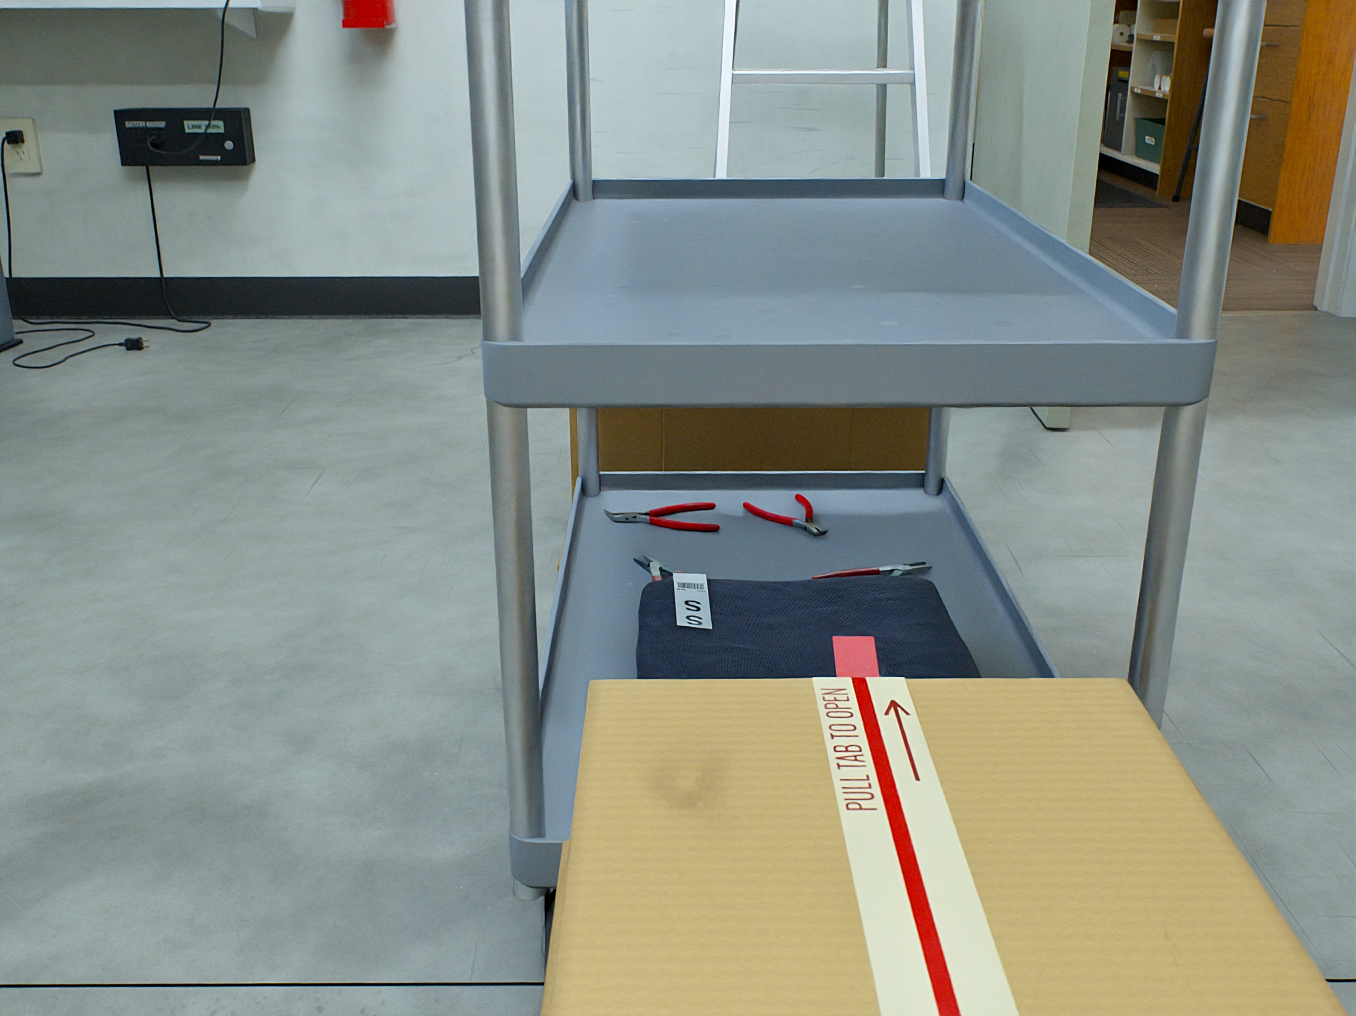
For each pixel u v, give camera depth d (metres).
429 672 1.507
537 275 1.074
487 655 1.545
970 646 1.234
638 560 1.406
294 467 2.161
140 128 2.938
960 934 0.507
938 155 3.029
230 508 1.989
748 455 1.717
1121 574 1.758
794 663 1.088
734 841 0.564
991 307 0.977
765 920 0.516
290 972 1.045
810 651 1.107
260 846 1.199
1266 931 0.509
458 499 2.023
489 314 0.788
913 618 1.147
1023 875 0.542
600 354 0.791
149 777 1.305
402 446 2.261
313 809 1.254
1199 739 1.369
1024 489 2.060
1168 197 5.010
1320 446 2.253
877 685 0.690
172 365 2.758
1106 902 0.525
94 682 1.486
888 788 0.600
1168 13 5.233
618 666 1.199
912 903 0.524
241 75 2.961
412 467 2.160
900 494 1.609
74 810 1.253
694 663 1.080
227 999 1.017
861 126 3.005
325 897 1.131
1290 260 3.824
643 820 0.579
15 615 1.647
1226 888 0.534
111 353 2.851
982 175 2.918
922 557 1.429
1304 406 2.472
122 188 3.048
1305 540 1.866
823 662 1.088
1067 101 2.207
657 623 1.138
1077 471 2.137
